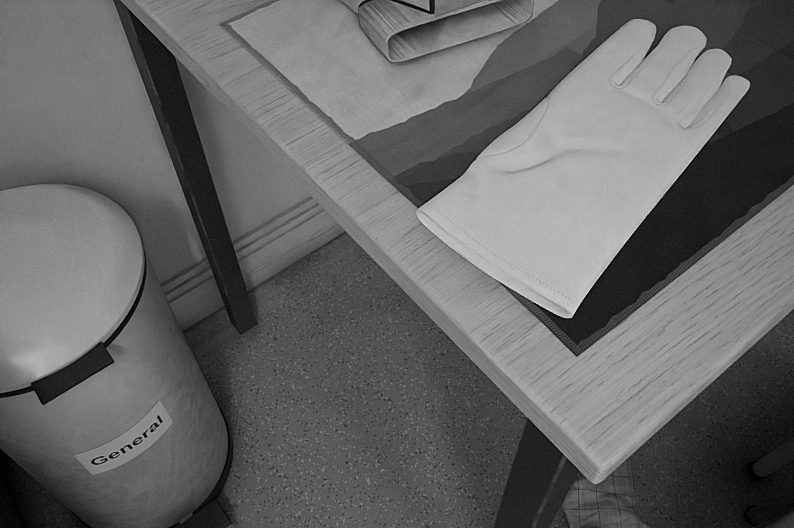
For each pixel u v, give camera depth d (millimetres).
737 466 1107
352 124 484
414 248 424
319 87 506
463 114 487
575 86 482
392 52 501
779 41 526
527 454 500
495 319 395
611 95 477
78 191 783
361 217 438
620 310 396
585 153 447
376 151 468
